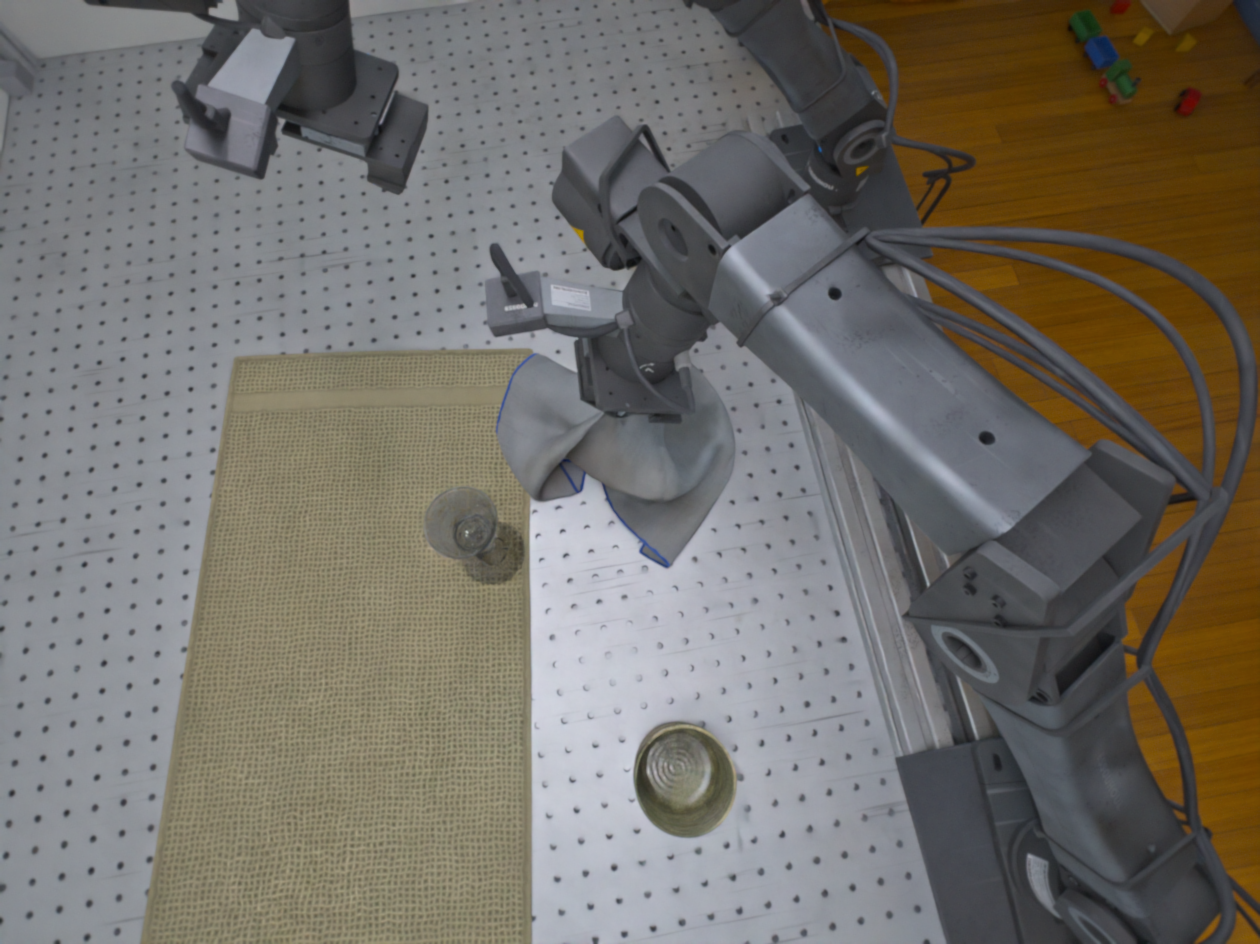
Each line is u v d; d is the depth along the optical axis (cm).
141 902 56.1
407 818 57.7
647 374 46.2
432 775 58.7
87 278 75.1
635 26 86.5
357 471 67.5
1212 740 140.6
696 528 64.8
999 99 194.5
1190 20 198.8
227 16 84.2
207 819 57.7
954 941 51.0
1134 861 37.4
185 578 64.5
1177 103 193.7
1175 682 144.3
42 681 61.6
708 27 86.3
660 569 64.6
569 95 82.9
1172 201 183.1
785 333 29.5
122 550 65.4
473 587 63.8
